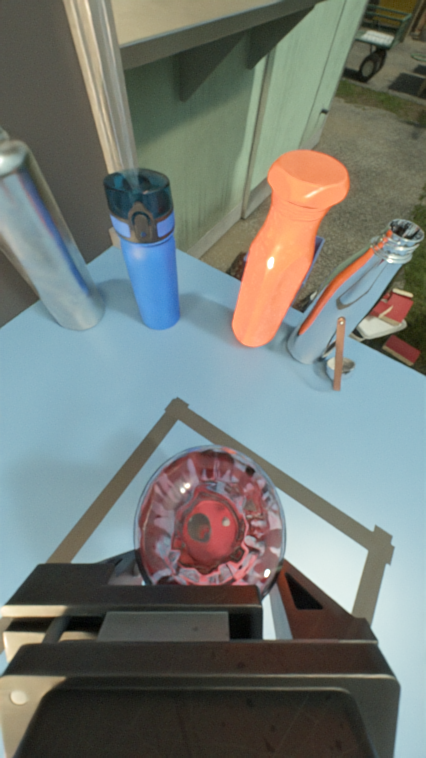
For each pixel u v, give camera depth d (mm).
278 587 110
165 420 358
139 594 82
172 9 540
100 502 307
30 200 246
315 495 326
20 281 398
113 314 437
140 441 343
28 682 62
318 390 396
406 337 1458
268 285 285
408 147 2614
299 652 66
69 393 367
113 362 395
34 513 298
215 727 55
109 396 369
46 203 263
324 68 1764
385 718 62
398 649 264
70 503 305
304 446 355
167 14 518
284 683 61
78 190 400
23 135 309
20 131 305
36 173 244
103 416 355
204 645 68
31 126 311
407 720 242
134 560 118
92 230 458
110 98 334
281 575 116
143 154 885
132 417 357
